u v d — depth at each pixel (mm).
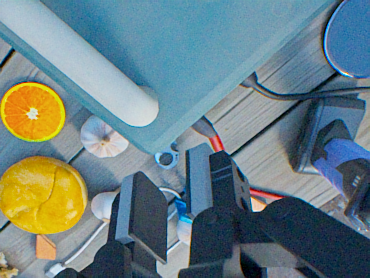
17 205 544
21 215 552
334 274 90
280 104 483
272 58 456
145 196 159
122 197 157
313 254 96
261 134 507
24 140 541
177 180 551
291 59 454
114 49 272
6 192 537
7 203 545
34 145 544
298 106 483
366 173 351
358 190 358
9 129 528
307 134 472
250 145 514
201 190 132
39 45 234
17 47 281
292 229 103
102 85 242
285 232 103
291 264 117
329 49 439
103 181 564
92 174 559
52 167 520
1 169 569
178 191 561
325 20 430
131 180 160
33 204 541
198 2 252
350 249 91
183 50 268
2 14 227
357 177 376
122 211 152
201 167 139
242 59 268
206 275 104
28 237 631
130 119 255
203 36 263
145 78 281
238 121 499
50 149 545
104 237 617
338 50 438
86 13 262
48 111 510
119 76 242
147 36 266
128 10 258
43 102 504
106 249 140
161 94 286
